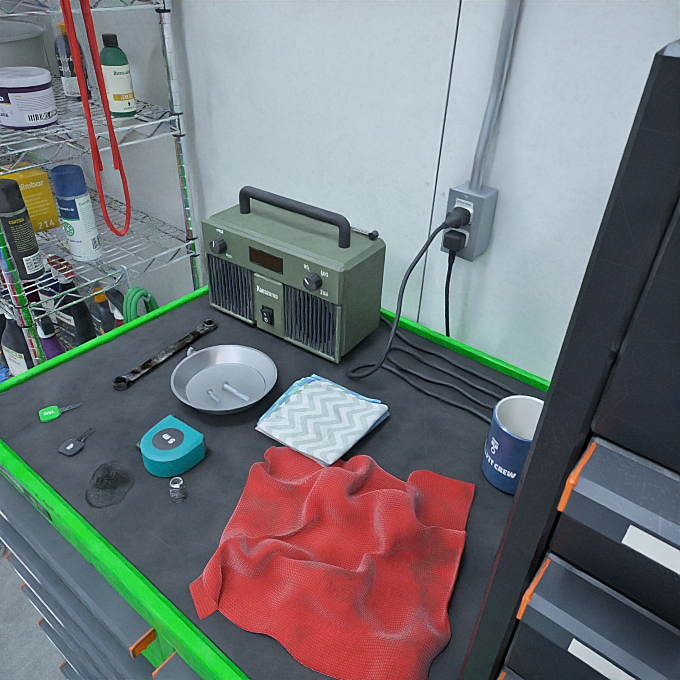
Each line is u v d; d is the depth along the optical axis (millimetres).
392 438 790
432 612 587
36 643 1602
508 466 691
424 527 628
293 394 834
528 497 297
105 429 787
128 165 1548
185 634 562
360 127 1025
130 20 1290
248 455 756
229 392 840
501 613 353
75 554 707
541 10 766
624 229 211
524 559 319
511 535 317
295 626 567
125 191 1152
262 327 974
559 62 779
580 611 283
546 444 275
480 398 865
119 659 725
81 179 1214
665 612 274
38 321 1333
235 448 766
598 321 232
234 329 991
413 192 1014
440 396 855
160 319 1009
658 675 261
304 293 891
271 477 697
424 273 1083
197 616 579
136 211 1624
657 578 269
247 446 769
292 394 846
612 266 219
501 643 366
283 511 683
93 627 756
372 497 672
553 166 843
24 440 766
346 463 741
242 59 1132
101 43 1392
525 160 865
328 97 1041
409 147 980
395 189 1035
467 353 949
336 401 823
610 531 237
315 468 739
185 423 801
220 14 1118
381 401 852
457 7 832
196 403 819
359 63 971
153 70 1314
